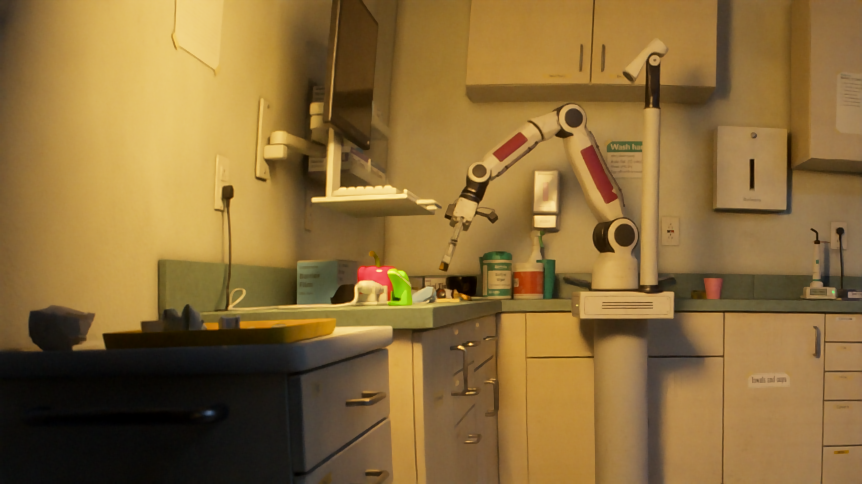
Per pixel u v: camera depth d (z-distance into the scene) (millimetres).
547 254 3574
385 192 1795
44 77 1012
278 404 889
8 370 813
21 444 833
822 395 3271
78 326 889
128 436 858
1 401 824
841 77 3378
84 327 932
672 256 3666
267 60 1869
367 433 1220
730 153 3550
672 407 3178
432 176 3447
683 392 3179
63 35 1048
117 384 848
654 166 2632
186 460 874
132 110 1240
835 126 3399
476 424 2395
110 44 1159
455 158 3455
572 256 3593
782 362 3229
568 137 2675
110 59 1162
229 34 1615
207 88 1535
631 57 3227
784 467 3278
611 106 3543
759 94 3644
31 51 988
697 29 3257
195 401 869
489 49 3126
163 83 1340
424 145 3424
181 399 866
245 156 1792
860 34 3370
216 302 1631
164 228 1396
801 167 3651
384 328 1312
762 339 3206
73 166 1082
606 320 2783
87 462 851
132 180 1259
